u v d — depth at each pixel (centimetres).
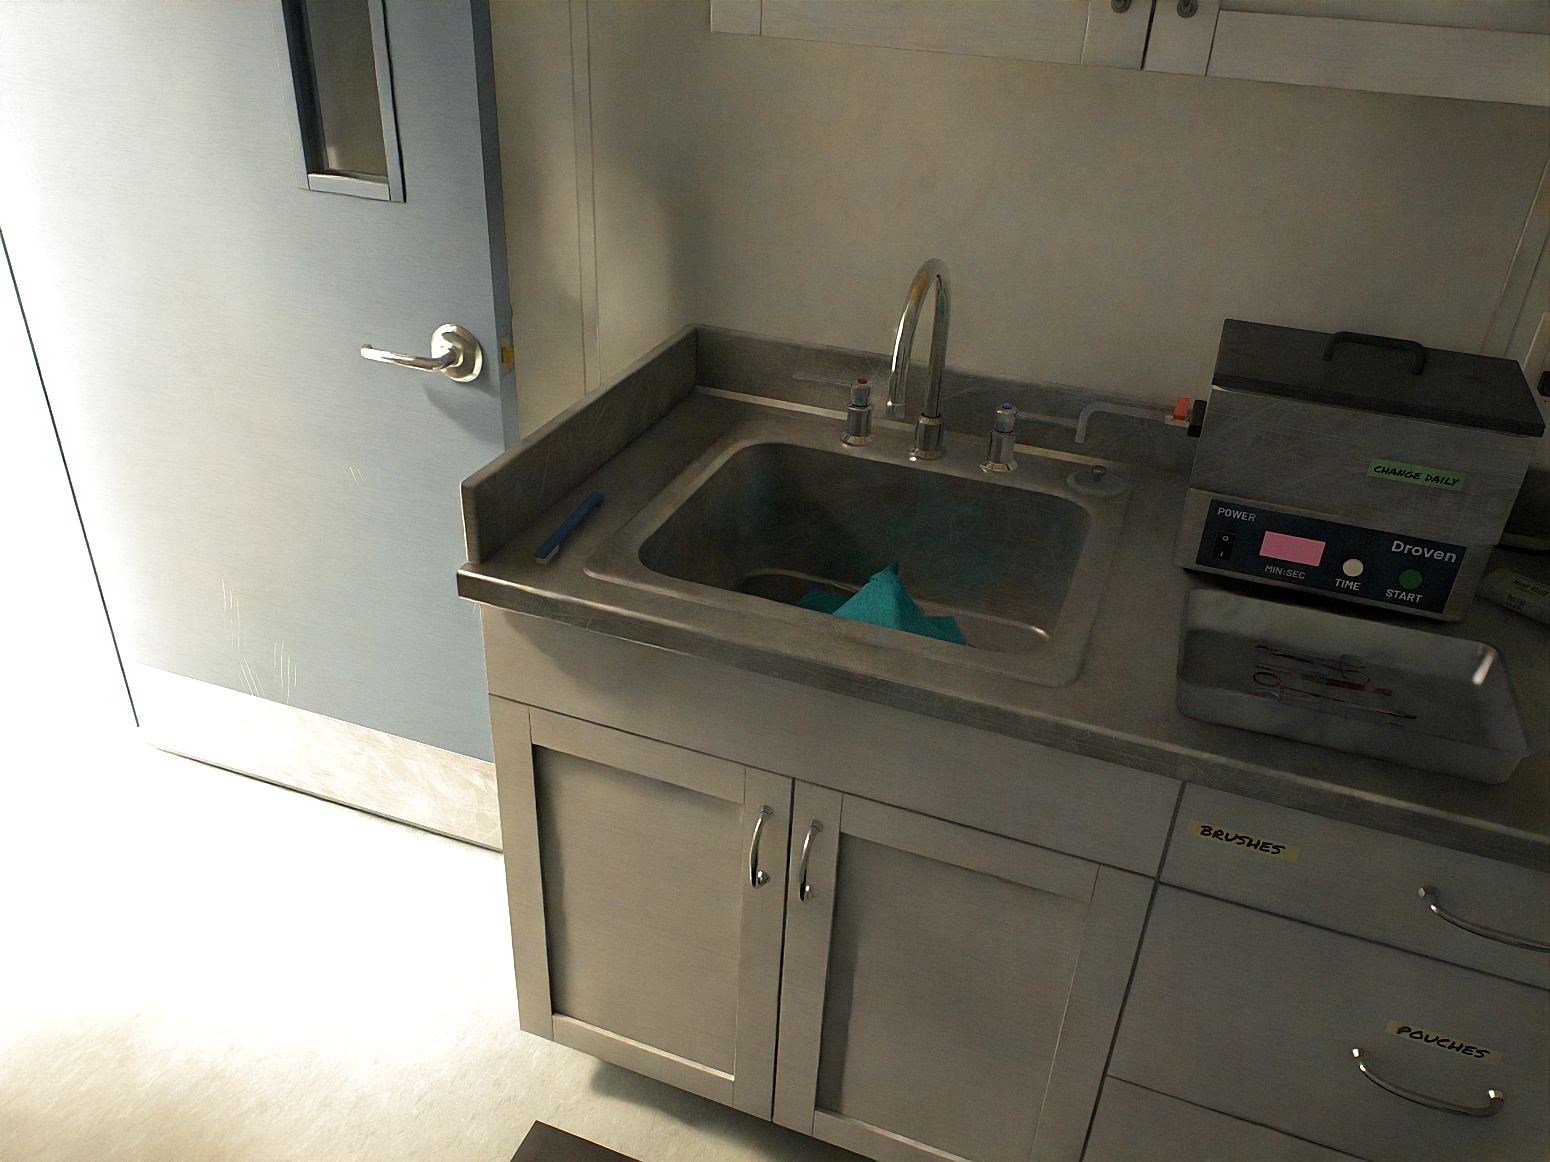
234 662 227.6
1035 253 160.3
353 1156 174.4
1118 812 124.0
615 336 189.1
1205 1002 131.4
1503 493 124.8
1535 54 105.2
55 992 196.9
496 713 150.4
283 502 203.6
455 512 191.7
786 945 151.0
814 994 153.3
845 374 176.0
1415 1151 130.5
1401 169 140.9
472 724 213.1
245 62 166.7
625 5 164.6
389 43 158.1
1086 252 157.9
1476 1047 121.6
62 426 213.5
